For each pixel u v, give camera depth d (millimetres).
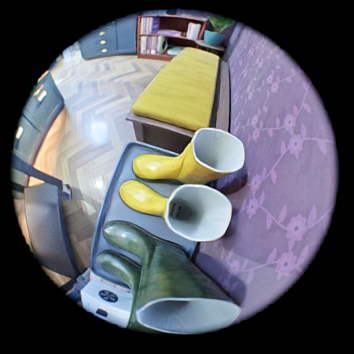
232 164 275
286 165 167
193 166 261
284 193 158
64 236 458
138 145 488
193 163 252
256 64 295
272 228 157
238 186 333
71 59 1286
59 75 1070
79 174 750
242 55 449
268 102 243
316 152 93
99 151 817
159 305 127
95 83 1012
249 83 369
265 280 103
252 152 304
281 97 183
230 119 538
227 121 497
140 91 1019
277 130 206
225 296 94
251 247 186
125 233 357
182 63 541
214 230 220
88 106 912
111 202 429
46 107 590
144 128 509
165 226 434
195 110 433
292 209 127
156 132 516
